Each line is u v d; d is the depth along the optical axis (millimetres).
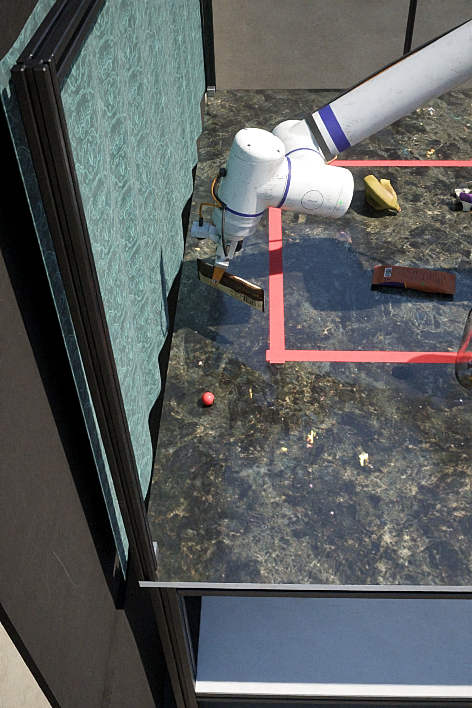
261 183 1311
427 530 1223
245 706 1748
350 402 1440
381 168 2103
